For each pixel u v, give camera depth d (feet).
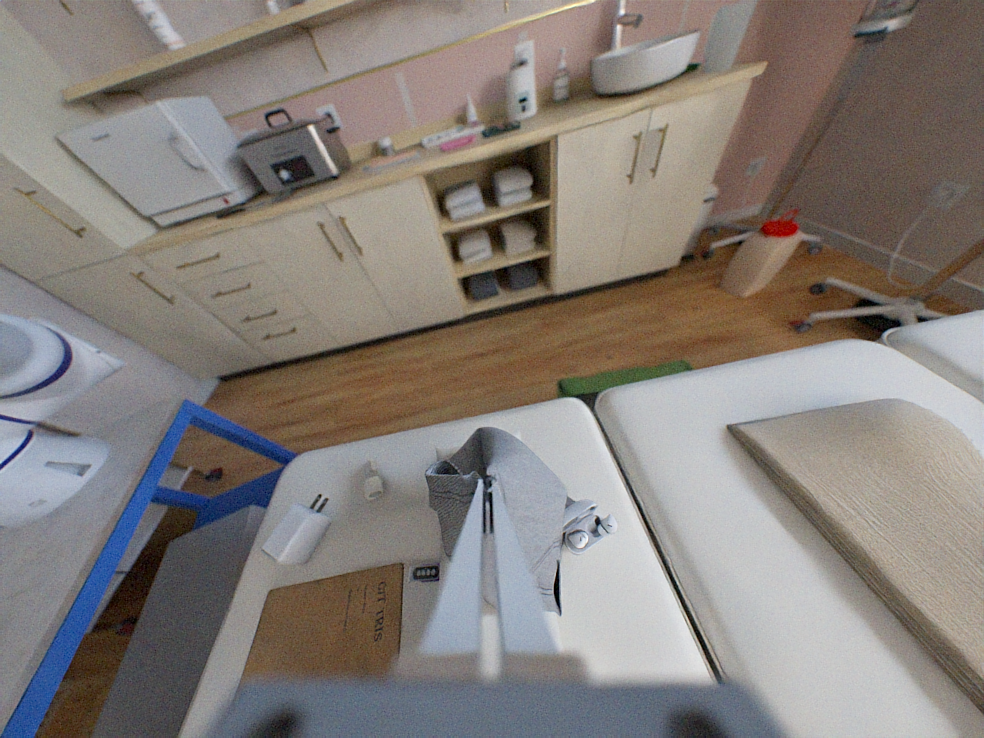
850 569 0.928
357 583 1.190
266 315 4.373
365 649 1.042
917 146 3.629
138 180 3.373
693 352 3.916
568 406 1.570
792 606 0.903
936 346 1.363
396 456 1.579
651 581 1.019
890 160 3.882
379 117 3.977
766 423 1.249
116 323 4.317
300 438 4.391
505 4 3.324
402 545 1.264
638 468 1.296
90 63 3.310
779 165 5.136
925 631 0.789
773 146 4.879
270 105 3.748
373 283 4.320
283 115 3.844
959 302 3.554
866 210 4.226
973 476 0.961
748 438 1.220
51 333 1.645
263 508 3.007
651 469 1.266
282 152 3.327
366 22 3.322
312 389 5.113
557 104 3.890
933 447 1.003
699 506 1.131
